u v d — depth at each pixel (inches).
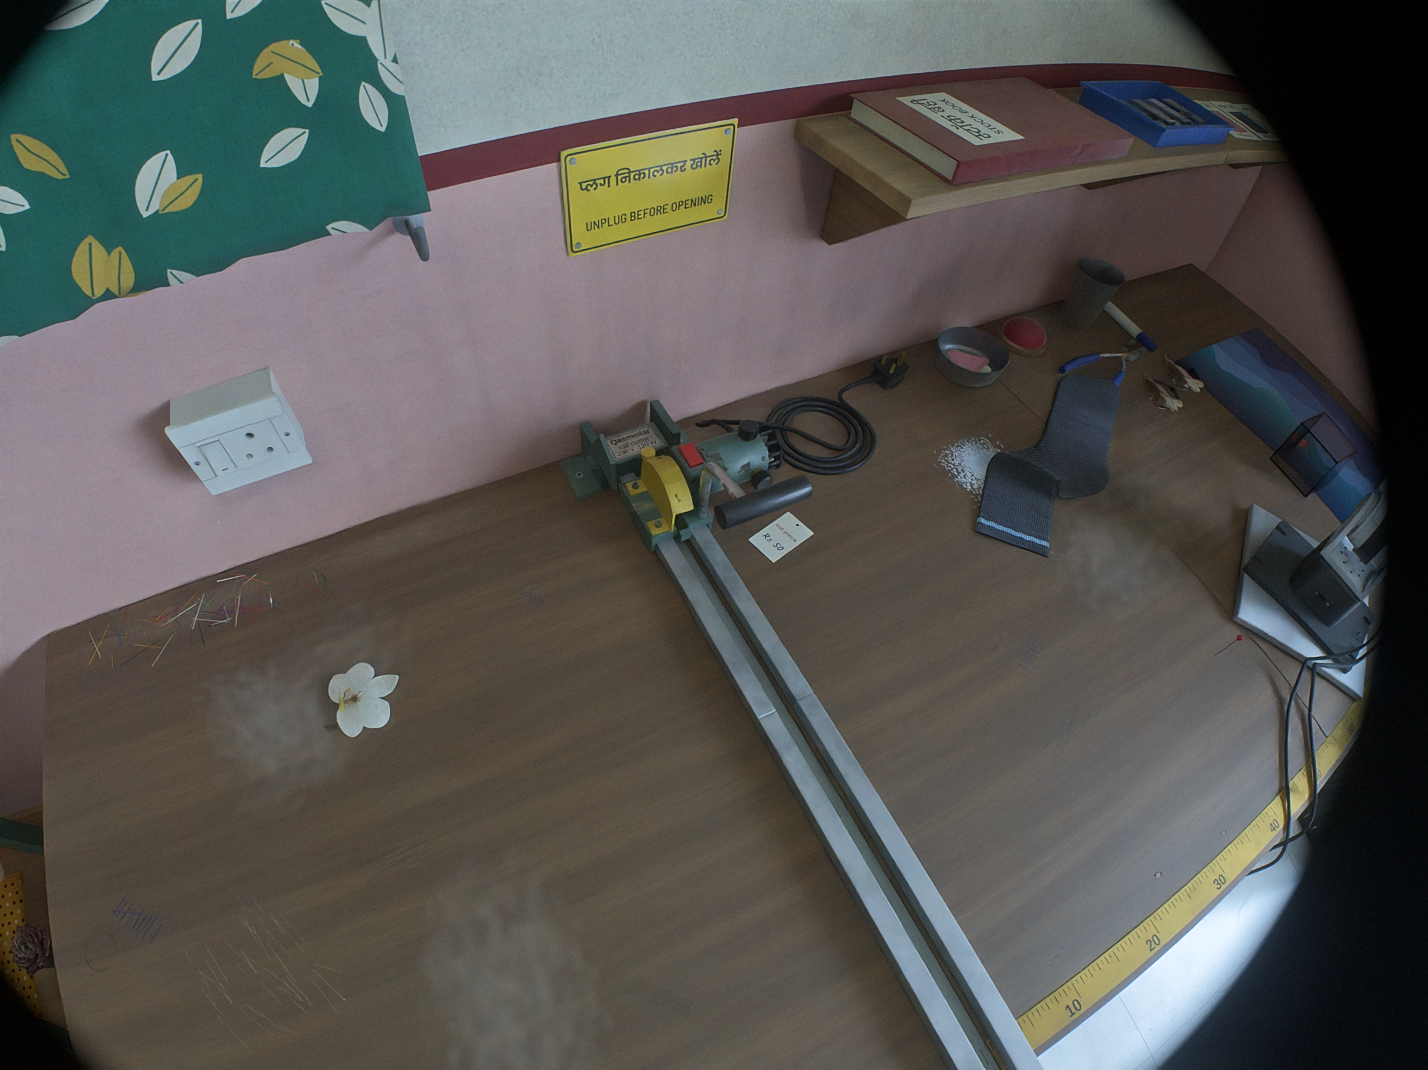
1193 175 35.83
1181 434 33.23
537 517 30.36
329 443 26.23
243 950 19.96
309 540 29.84
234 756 23.88
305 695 25.36
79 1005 18.36
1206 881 20.30
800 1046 18.43
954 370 34.67
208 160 14.21
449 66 17.76
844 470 31.52
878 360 35.15
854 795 22.16
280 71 13.40
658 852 21.96
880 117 22.19
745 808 22.76
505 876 21.54
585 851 22.00
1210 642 25.93
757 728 24.19
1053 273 37.87
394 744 24.22
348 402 25.14
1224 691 24.59
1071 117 22.57
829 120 23.39
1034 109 22.81
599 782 23.37
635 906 20.97
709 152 23.08
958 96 23.19
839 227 26.97
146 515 24.90
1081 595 27.50
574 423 31.17
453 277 23.02
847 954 19.93
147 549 26.16
